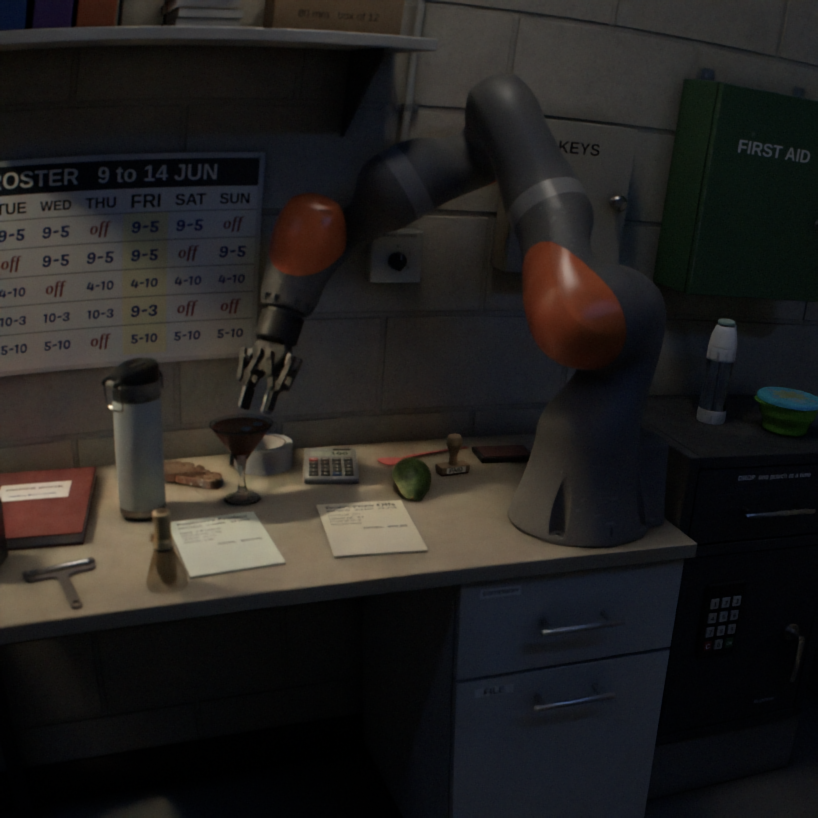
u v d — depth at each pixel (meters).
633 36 1.853
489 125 1.553
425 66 1.676
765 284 2.137
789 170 2.028
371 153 1.708
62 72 1.329
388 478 1.832
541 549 1.662
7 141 1.332
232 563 1.439
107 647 1.860
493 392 2.087
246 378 1.610
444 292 1.923
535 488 1.691
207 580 1.390
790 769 2.548
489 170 1.673
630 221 2.064
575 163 1.852
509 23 1.713
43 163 1.378
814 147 2.030
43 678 1.805
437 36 1.658
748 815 2.357
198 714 2.048
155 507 1.524
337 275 1.789
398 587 1.510
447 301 1.935
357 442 1.974
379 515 1.671
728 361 2.098
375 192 1.572
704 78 1.974
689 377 2.331
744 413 2.278
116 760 1.971
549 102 1.838
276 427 1.865
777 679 2.369
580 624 1.705
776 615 2.268
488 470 1.942
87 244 1.490
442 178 1.604
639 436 1.769
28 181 1.377
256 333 1.582
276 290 1.555
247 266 1.674
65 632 1.242
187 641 1.958
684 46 1.919
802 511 2.103
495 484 1.883
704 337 2.300
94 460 1.686
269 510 1.632
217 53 1.464
